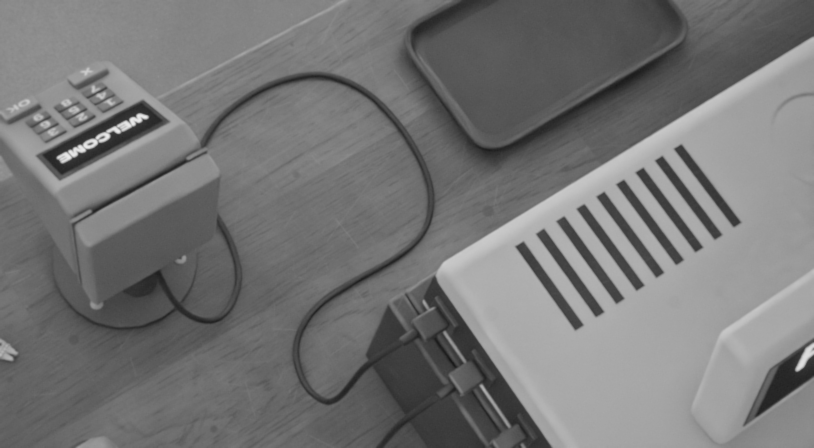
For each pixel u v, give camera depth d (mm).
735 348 692
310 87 995
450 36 1021
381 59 1011
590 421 754
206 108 978
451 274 775
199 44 2027
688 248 799
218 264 939
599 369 766
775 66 854
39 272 920
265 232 951
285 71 997
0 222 928
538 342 766
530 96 1013
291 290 939
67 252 827
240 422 903
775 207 816
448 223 973
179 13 2040
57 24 2007
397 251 960
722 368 709
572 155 1005
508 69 1018
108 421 891
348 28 1016
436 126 998
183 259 928
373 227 964
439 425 865
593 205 800
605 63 1031
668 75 1040
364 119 992
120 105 824
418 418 895
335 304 940
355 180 974
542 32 1033
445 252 965
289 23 2060
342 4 1023
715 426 745
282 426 906
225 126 975
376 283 950
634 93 1030
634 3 1053
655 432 757
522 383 761
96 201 768
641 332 777
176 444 892
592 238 793
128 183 774
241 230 950
